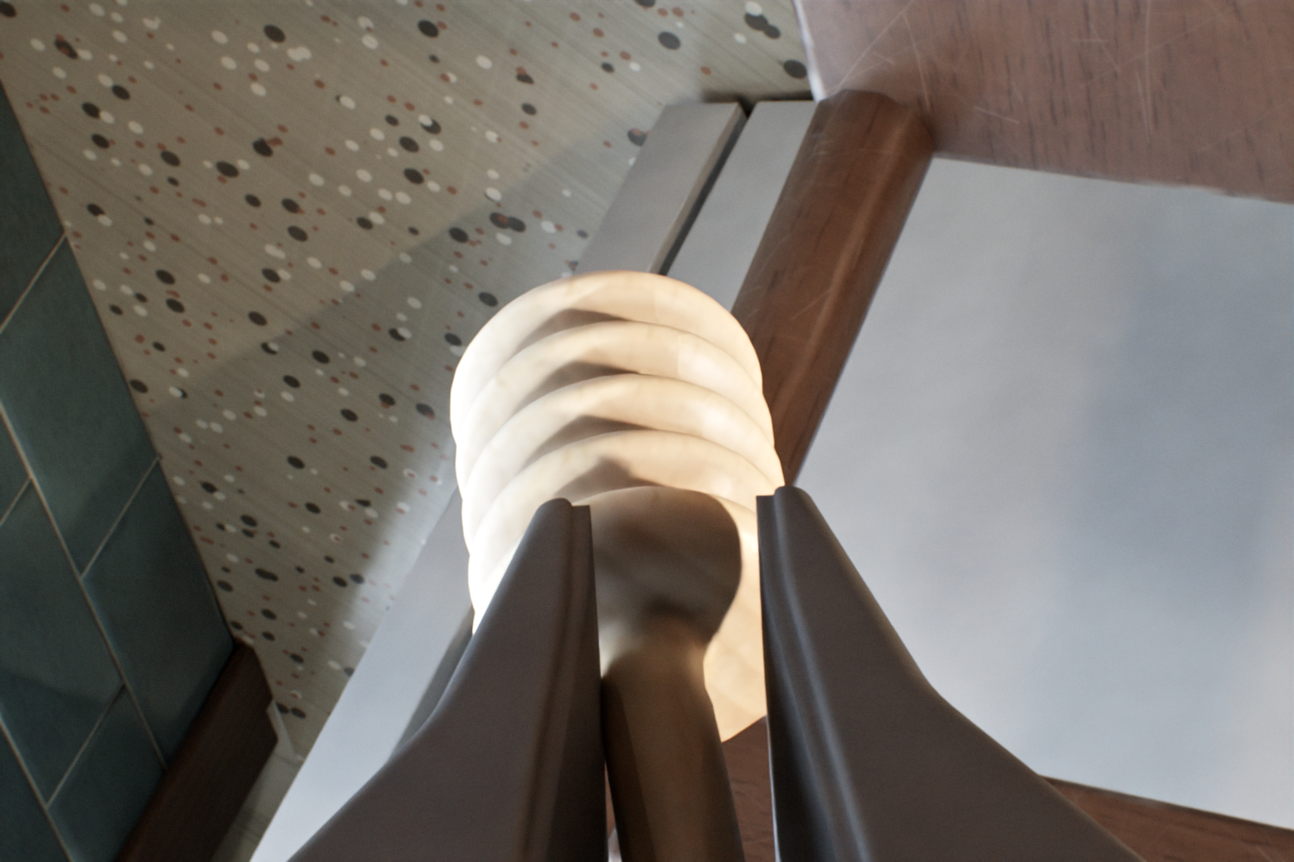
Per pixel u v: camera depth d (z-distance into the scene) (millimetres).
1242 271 1349
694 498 190
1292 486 1258
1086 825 146
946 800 149
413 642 1381
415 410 1898
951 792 149
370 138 1717
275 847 1329
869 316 1415
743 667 195
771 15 1526
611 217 1531
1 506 1888
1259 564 1237
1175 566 1252
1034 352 1362
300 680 2204
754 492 196
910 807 148
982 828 146
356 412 1924
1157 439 1301
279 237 1818
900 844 145
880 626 167
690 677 188
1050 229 1410
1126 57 793
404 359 1862
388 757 1340
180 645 2122
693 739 184
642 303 207
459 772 154
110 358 1966
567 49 1601
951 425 1350
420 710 1357
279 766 2310
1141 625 1238
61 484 1945
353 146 1728
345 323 1857
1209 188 817
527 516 195
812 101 1534
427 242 1768
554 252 1730
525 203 1708
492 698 161
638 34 1572
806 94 1558
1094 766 1200
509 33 1609
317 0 1647
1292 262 1341
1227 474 1274
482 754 156
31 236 1859
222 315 1901
